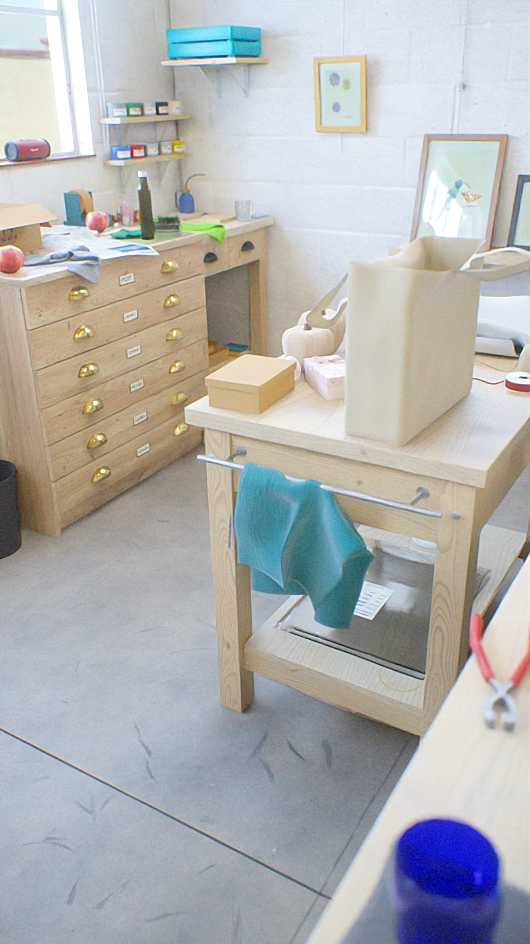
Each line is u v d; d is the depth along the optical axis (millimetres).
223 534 1778
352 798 1737
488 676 931
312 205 3703
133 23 3529
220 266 3532
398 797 790
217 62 3382
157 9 3641
